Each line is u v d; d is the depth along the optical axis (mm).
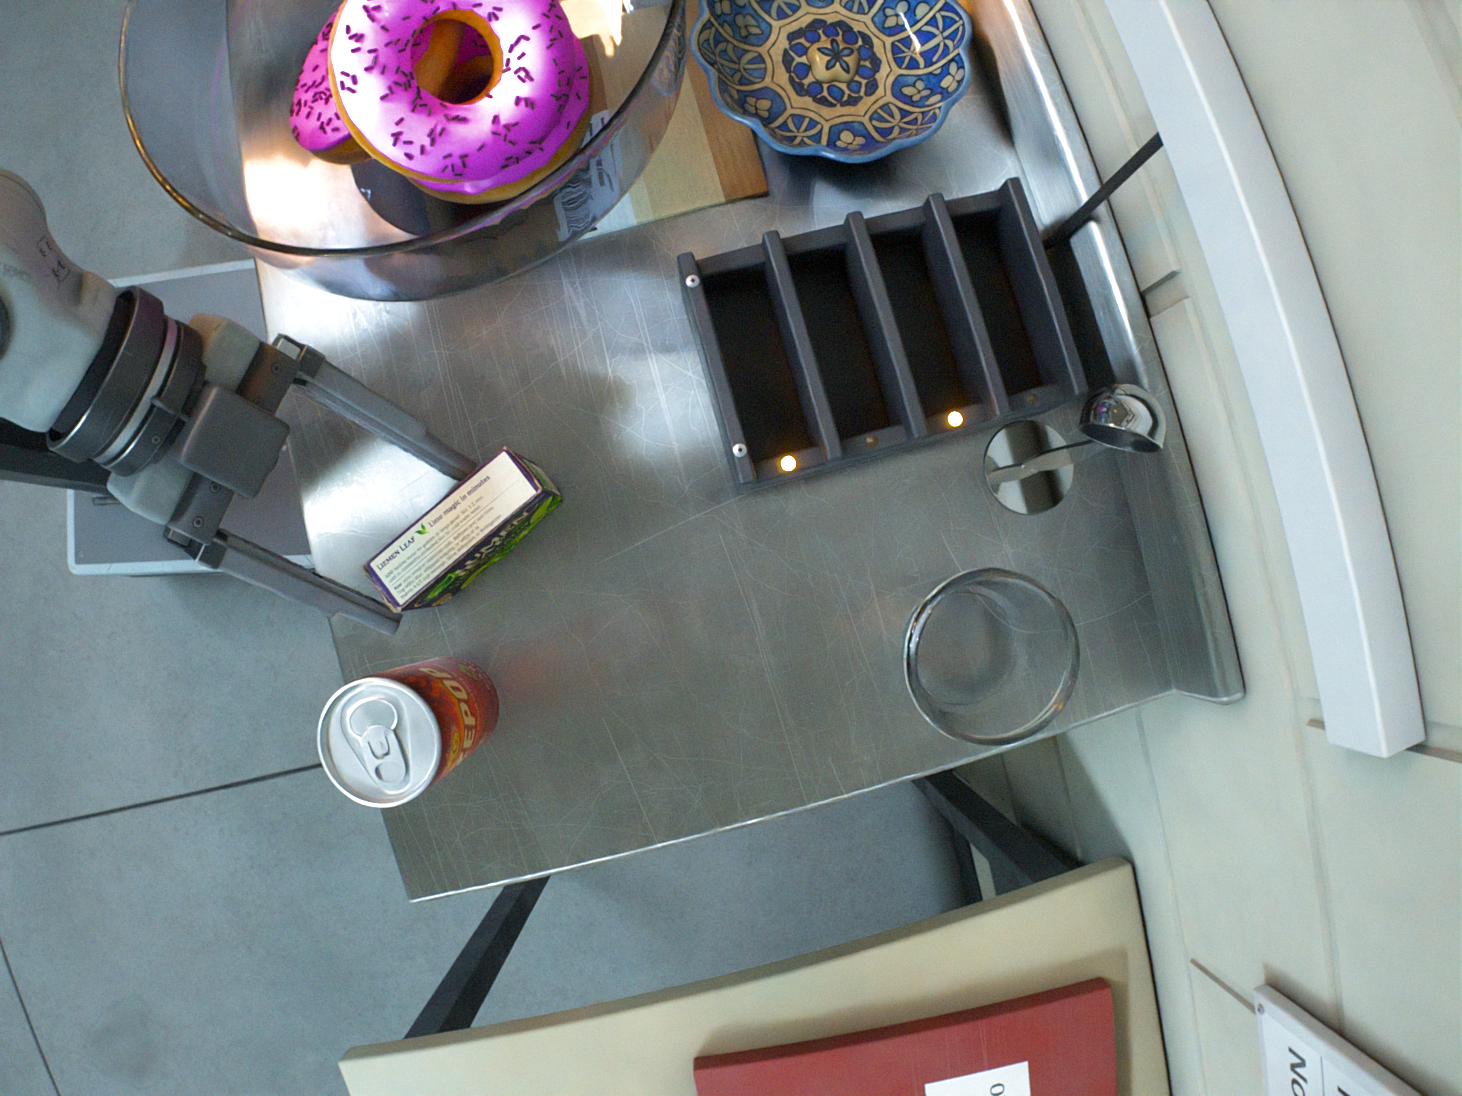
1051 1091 629
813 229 518
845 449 462
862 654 507
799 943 1382
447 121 375
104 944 1379
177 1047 1370
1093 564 509
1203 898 549
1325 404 312
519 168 427
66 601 1406
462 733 421
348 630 508
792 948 1382
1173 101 338
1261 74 309
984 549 510
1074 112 468
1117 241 458
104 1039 1370
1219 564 454
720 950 1382
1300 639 391
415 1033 734
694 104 518
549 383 514
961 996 654
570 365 515
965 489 511
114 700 1399
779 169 520
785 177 520
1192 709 520
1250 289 329
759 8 511
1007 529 510
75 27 1456
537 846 503
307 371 388
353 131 371
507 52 386
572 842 503
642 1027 654
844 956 658
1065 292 517
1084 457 441
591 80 437
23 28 1457
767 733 505
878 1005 654
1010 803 1008
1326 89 277
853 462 496
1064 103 461
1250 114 318
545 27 385
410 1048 657
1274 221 316
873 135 507
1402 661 308
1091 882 658
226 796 1392
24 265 276
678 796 504
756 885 1387
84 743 1395
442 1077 651
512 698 506
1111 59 412
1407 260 266
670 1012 654
